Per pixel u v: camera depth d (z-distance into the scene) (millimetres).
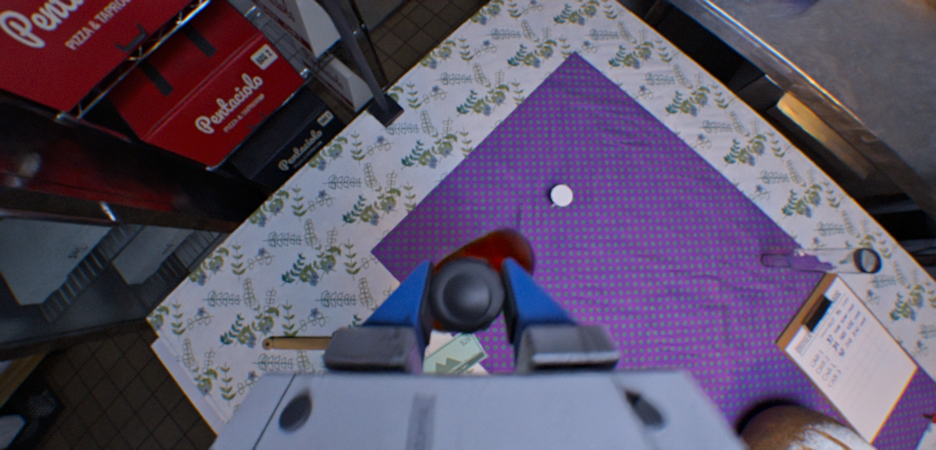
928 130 461
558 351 63
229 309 434
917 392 406
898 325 427
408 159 478
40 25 383
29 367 900
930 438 392
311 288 441
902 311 431
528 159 477
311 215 461
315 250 451
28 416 1047
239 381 416
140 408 1187
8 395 890
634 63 512
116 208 517
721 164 477
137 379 1209
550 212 461
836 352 416
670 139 484
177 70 658
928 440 392
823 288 435
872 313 427
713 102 498
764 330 427
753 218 459
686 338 426
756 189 469
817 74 479
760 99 569
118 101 645
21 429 1022
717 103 498
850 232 456
